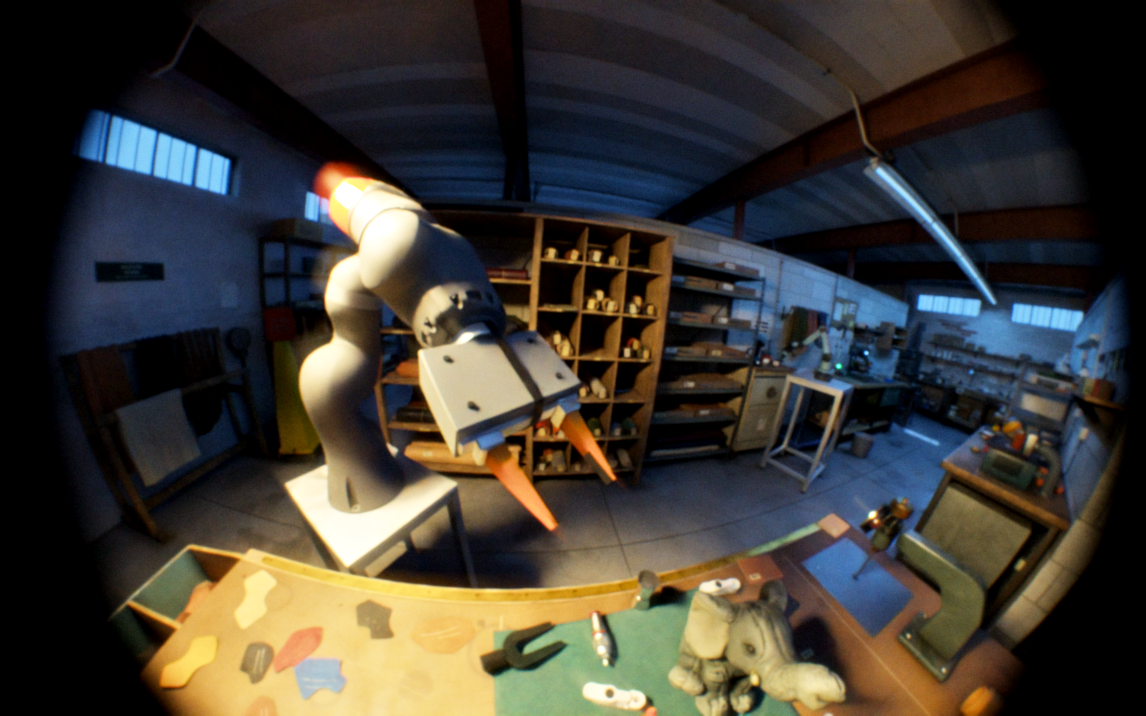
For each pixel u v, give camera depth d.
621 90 1.409
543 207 1.948
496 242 1.962
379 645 0.257
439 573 0.825
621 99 1.504
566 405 0.232
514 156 1.842
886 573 0.363
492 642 0.315
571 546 1.375
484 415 0.181
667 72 1.183
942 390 3.282
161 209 0.638
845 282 2.710
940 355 3.314
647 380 1.855
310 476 0.582
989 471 0.564
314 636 0.224
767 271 2.443
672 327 2.387
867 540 0.475
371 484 0.553
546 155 2.432
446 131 1.897
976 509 0.561
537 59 1.154
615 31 0.928
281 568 0.304
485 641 0.315
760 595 0.290
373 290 0.233
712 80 1.169
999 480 0.502
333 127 1.492
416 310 0.236
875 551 0.357
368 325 0.520
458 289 0.237
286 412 1.444
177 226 0.784
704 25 0.798
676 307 2.348
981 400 2.480
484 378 0.206
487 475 1.935
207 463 0.970
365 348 0.552
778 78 0.995
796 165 1.572
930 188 1.263
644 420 1.878
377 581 0.368
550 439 1.773
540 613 0.383
